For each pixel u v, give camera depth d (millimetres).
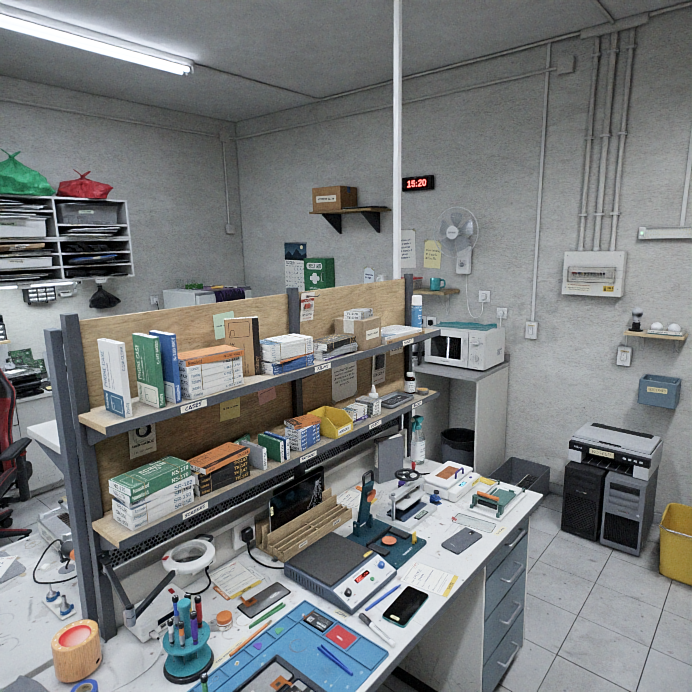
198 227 4947
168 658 1258
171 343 1254
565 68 3095
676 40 2773
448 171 3736
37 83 3791
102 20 2744
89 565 1341
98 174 4186
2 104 3644
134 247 4484
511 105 3374
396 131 2162
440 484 2012
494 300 3672
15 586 1565
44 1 2527
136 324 1323
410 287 2250
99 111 4139
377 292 2106
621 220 3074
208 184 4977
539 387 3566
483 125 3515
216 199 5066
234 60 3371
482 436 3469
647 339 3090
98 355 1258
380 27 2885
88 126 4089
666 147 2875
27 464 3223
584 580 2710
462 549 1682
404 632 1348
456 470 2124
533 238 3423
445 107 3671
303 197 4703
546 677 2129
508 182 3469
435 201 3844
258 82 3813
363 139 4170
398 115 2146
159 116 4525
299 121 4581
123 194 4359
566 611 2492
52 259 3810
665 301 2998
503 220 3534
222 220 5147
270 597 1484
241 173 5197
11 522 3338
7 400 3146
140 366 1275
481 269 3697
